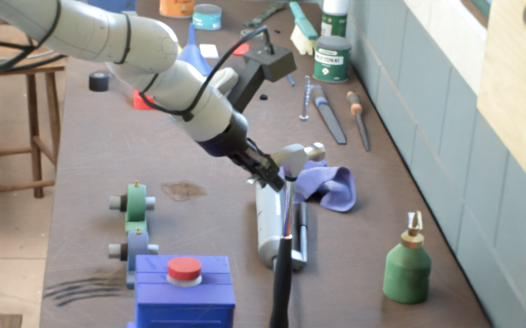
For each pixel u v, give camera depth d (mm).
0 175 4722
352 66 3388
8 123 5216
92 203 2429
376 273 2239
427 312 2119
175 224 2368
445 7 2468
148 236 2313
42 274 4025
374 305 2129
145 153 2680
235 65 3275
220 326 1792
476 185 2232
